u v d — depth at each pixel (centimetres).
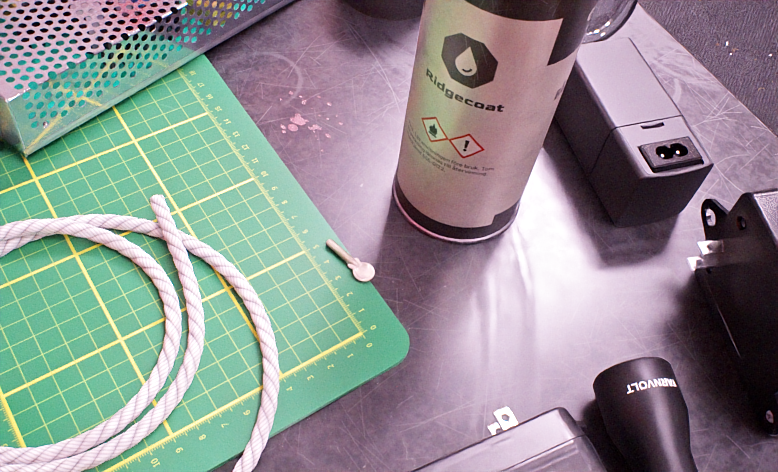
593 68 41.1
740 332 36.0
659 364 32.9
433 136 34.1
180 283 36.0
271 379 33.2
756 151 44.8
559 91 32.4
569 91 42.3
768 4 199.9
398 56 46.3
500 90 30.6
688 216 41.7
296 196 39.4
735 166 44.0
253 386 33.6
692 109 46.2
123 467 31.2
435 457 33.1
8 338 33.8
